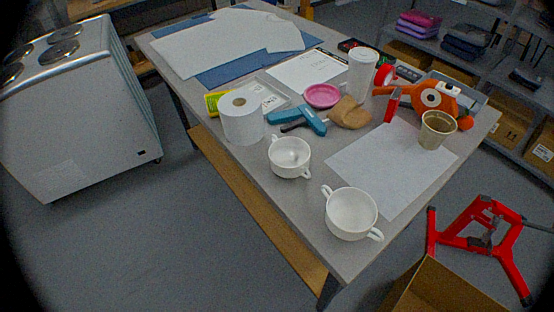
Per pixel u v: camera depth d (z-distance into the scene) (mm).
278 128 777
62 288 1239
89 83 1250
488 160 1785
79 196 1668
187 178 1761
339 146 720
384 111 817
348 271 494
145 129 1599
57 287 1239
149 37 1274
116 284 1279
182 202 1632
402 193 609
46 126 1253
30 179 1370
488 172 1712
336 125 779
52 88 1160
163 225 1523
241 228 1503
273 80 955
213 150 1636
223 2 3009
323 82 936
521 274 1222
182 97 909
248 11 1428
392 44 2143
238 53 1087
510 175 1684
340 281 504
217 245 1436
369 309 1189
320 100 850
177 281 1300
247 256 1391
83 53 1202
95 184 1738
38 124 1221
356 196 564
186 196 1662
